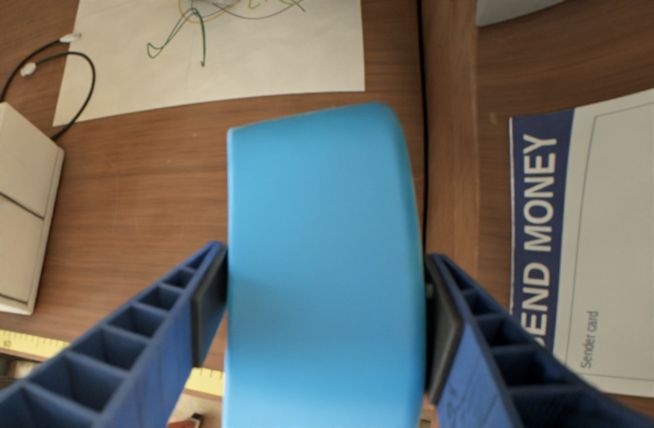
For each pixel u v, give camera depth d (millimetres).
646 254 119
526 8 141
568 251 132
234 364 82
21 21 593
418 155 282
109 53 484
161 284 83
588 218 128
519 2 139
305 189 75
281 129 81
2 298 465
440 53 217
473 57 157
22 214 464
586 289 127
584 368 127
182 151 418
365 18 302
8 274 464
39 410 63
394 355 63
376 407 67
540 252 139
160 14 442
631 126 124
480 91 154
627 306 120
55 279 506
